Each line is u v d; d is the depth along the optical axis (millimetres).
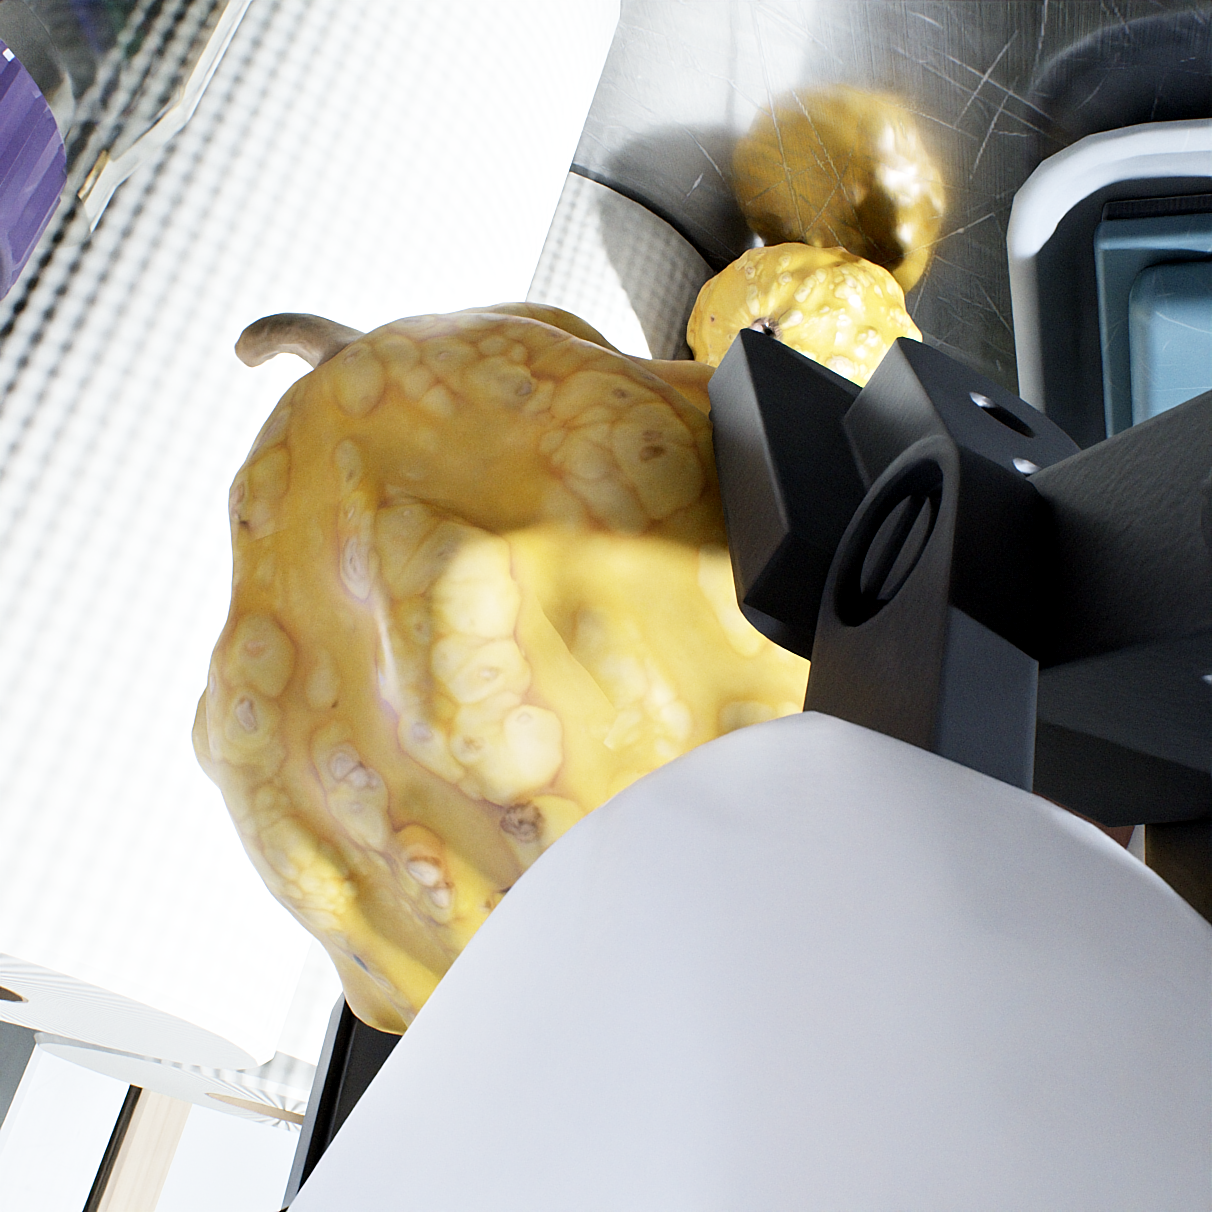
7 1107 403
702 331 402
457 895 102
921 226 409
